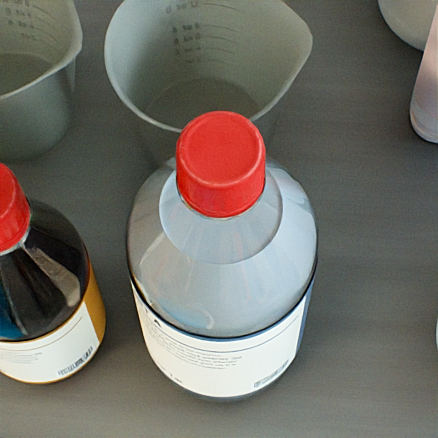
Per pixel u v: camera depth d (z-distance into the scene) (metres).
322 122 0.717
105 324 0.653
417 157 0.707
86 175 0.705
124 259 0.685
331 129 0.715
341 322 0.669
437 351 0.662
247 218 0.498
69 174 0.706
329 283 0.678
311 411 0.650
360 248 0.685
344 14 0.745
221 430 0.646
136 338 0.667
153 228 0.502
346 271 0.680
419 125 0.701
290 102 0.722
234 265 0.490
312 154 0.709
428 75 0.646
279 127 0.716
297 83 0.727
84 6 0.750
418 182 0.701
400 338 0.665
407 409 0.649
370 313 0.671
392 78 0.727
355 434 0.644
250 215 0.499
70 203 0.699
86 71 0.732
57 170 0.707
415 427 0.645
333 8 0.747
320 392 0.654
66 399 0.654
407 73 0.729
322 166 0.706
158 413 0.650
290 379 0.657
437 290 0.675
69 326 0.580
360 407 0.650
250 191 0.453
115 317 0.672
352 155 0.708
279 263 0.501
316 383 0.656
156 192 0.507
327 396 0.653
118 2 0.751
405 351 0.662
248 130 0.449
